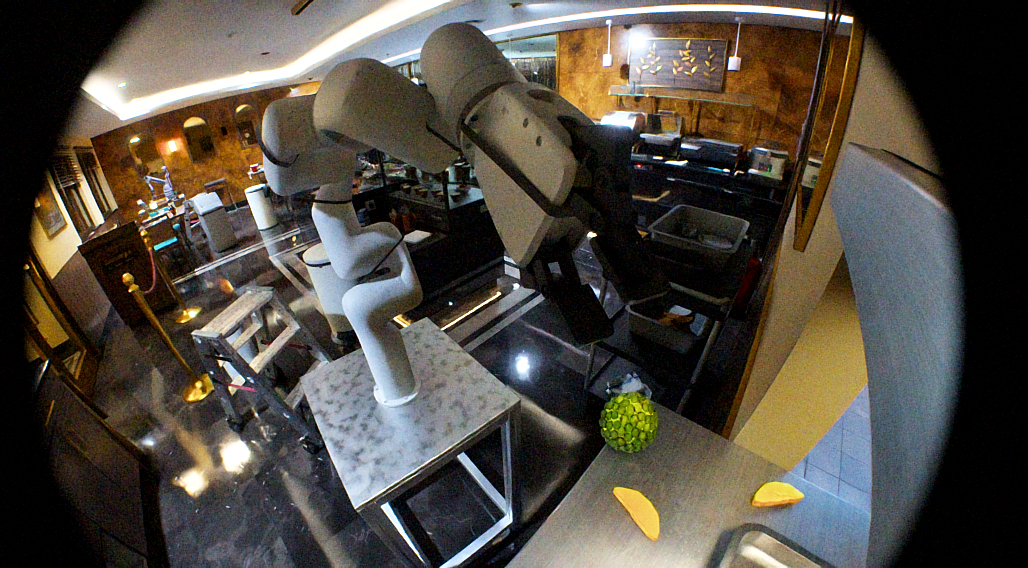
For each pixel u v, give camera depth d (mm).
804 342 394
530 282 255
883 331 96
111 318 2926
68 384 1102
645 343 1483
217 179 6167
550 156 172
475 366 899
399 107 264
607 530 449
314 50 4528
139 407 1875
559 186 173
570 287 220
